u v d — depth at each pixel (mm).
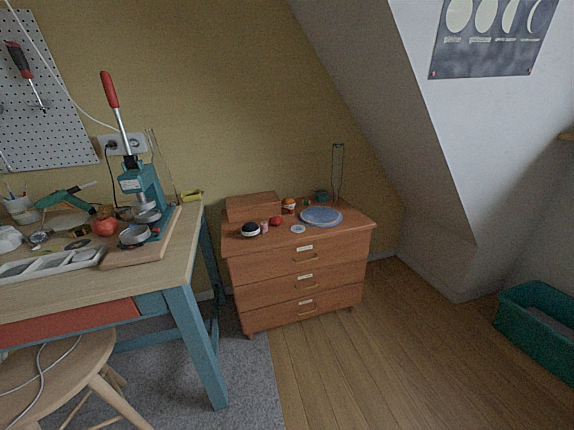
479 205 962
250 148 1084
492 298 1304
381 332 1153
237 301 951
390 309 1275
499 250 1166
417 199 1270
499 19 625
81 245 701
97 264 608
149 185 721
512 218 1069
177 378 1010
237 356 1084
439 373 969
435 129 732
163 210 823
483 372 963
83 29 763
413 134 847
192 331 663
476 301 1292
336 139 1179
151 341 999
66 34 757
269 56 937
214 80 924
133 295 531
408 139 898
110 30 781
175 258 613
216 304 1155
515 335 1042
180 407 910
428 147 831
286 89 1010
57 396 570
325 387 945
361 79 855
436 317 1213
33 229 823
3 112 785
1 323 477
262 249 857
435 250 1359
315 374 993
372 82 814
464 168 843
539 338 950
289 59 961
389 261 1649
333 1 677
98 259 616
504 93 740
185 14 813
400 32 574
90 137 900
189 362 1071
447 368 985
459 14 591
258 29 887
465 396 891
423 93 665
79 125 856
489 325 1155
